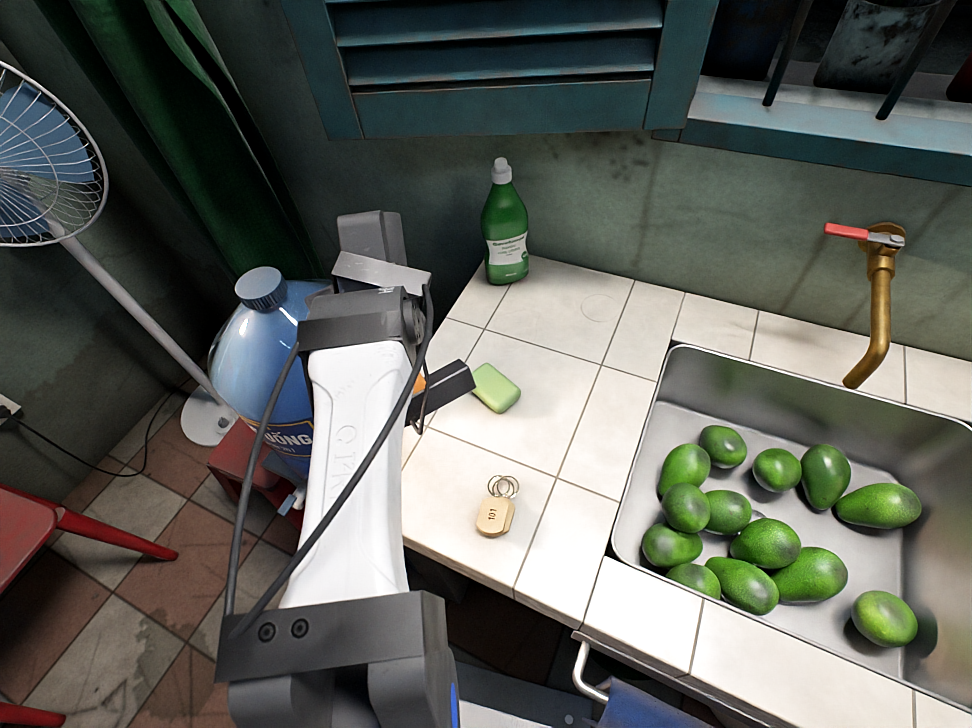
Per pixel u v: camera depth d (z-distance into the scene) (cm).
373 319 33.6
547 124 60.0
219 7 79.5
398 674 21.4
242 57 85.4
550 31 51.9
